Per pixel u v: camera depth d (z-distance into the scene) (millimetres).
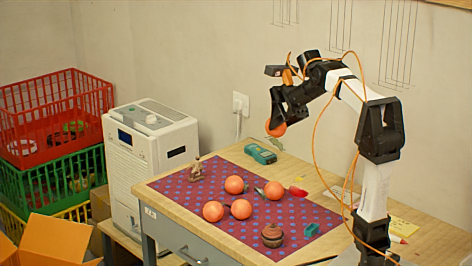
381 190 1575
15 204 3064
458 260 1755
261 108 2406
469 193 1848
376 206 1594
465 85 1760
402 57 1884
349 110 2091
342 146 2159
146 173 2514
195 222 1945
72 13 3262
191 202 2049
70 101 3422
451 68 1776
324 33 2076
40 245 2735
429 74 1833
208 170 2244
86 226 2711
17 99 3211
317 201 2047
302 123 2268
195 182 2168
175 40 2682
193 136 2569
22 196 2951
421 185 1965
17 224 3375
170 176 2208
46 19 3191
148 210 2113
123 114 2549
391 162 1549
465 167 1834
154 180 2186
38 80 3259
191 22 2568
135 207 2657
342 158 2175
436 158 1897
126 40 2960
